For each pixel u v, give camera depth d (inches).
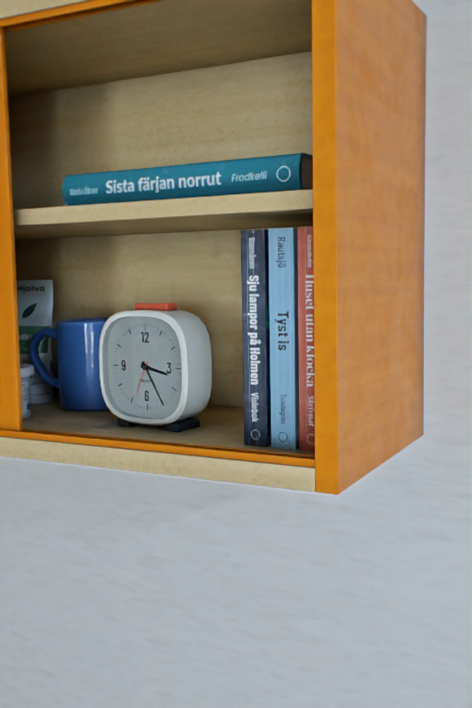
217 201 25.12
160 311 29.06
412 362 29.72
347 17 22.65
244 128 33.34
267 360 26.19
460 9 29.45
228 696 36.78
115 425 30.78
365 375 24.99
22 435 28.57
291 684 35.22
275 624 35.31
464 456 30.84
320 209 22.59
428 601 32.03
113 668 39.72
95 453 27.05
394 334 27.60
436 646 32.06
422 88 29.77
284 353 25.79
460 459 30.92
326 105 22.23
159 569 37.91
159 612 38.14
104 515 39.12
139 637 38.81
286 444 26.06
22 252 39.41
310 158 25.69
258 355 26.23
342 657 33.98
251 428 26.59
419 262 30.17
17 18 26.95
